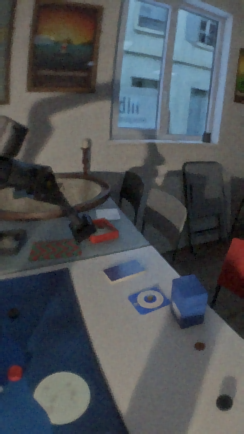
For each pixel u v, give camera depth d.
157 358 0.443
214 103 2.326
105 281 0.650
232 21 1.915
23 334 0.418
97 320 0.511
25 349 0.386
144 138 2.053
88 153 1.703
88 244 0.823
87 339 0.453
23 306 0.492
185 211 1.102
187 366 0.434
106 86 1.581
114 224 1.004
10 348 0.375
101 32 1.382
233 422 0.328
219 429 0.314
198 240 2.450
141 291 0.632
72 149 1.618
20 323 0.442
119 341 0.468
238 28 1.983
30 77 1.233
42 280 0.597
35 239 0.795
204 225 2.468
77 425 0.280
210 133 2.281
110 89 1.608
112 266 0.723
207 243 2.504
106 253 0.791
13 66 1.145
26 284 0.566
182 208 1.138
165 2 1.603
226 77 2.142
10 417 0.252
